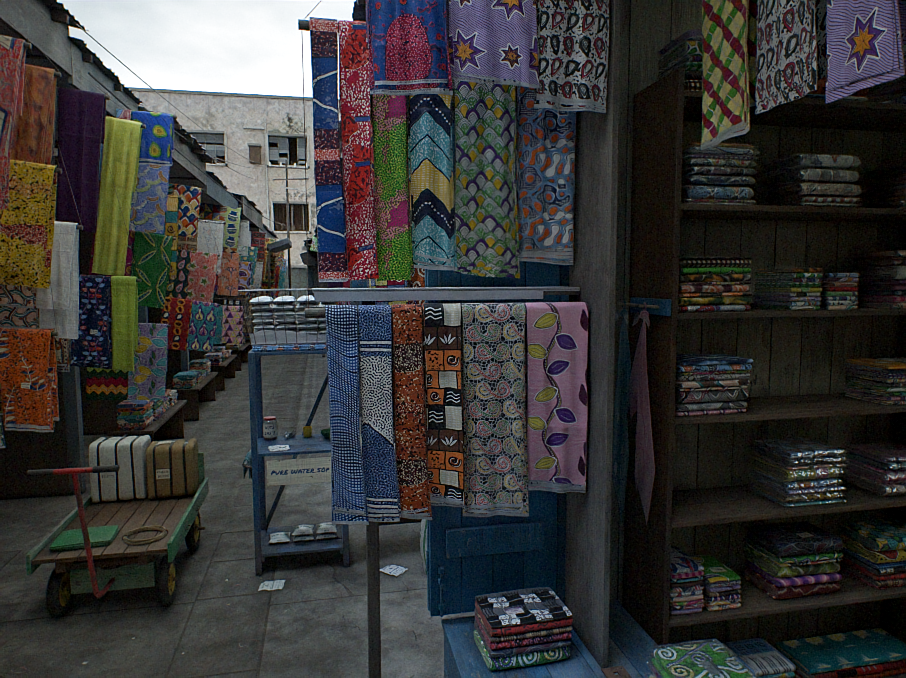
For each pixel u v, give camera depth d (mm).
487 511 2184
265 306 3907
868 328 2861
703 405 2392
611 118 1994
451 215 2181
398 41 1849
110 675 2979
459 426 2102
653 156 2379
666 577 2376
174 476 4181
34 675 2981
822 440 2864
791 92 1692
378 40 1846
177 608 3582
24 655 3140
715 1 1987
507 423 2152
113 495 4119
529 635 2157
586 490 2254
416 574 3985
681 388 2380
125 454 4110
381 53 1848
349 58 2053
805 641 2834
